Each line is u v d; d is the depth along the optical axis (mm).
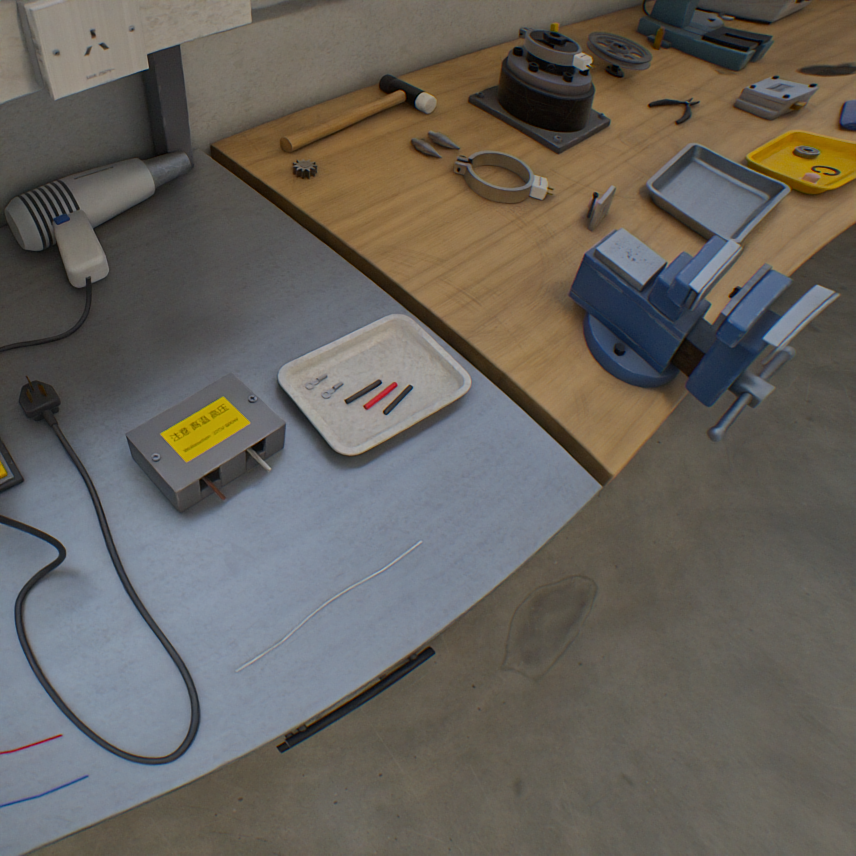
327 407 663
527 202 849
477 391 649
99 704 480
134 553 581
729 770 889
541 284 739
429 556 533
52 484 643
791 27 1231
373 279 815
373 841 887
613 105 1021
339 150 980
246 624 518
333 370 694
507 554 516
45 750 451
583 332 675
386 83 1066
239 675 485
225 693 475
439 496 574
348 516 577
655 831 849
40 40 492
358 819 919
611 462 554
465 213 847
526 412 648
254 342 739
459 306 734
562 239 788
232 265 830
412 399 653
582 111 911
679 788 878
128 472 643
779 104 930
